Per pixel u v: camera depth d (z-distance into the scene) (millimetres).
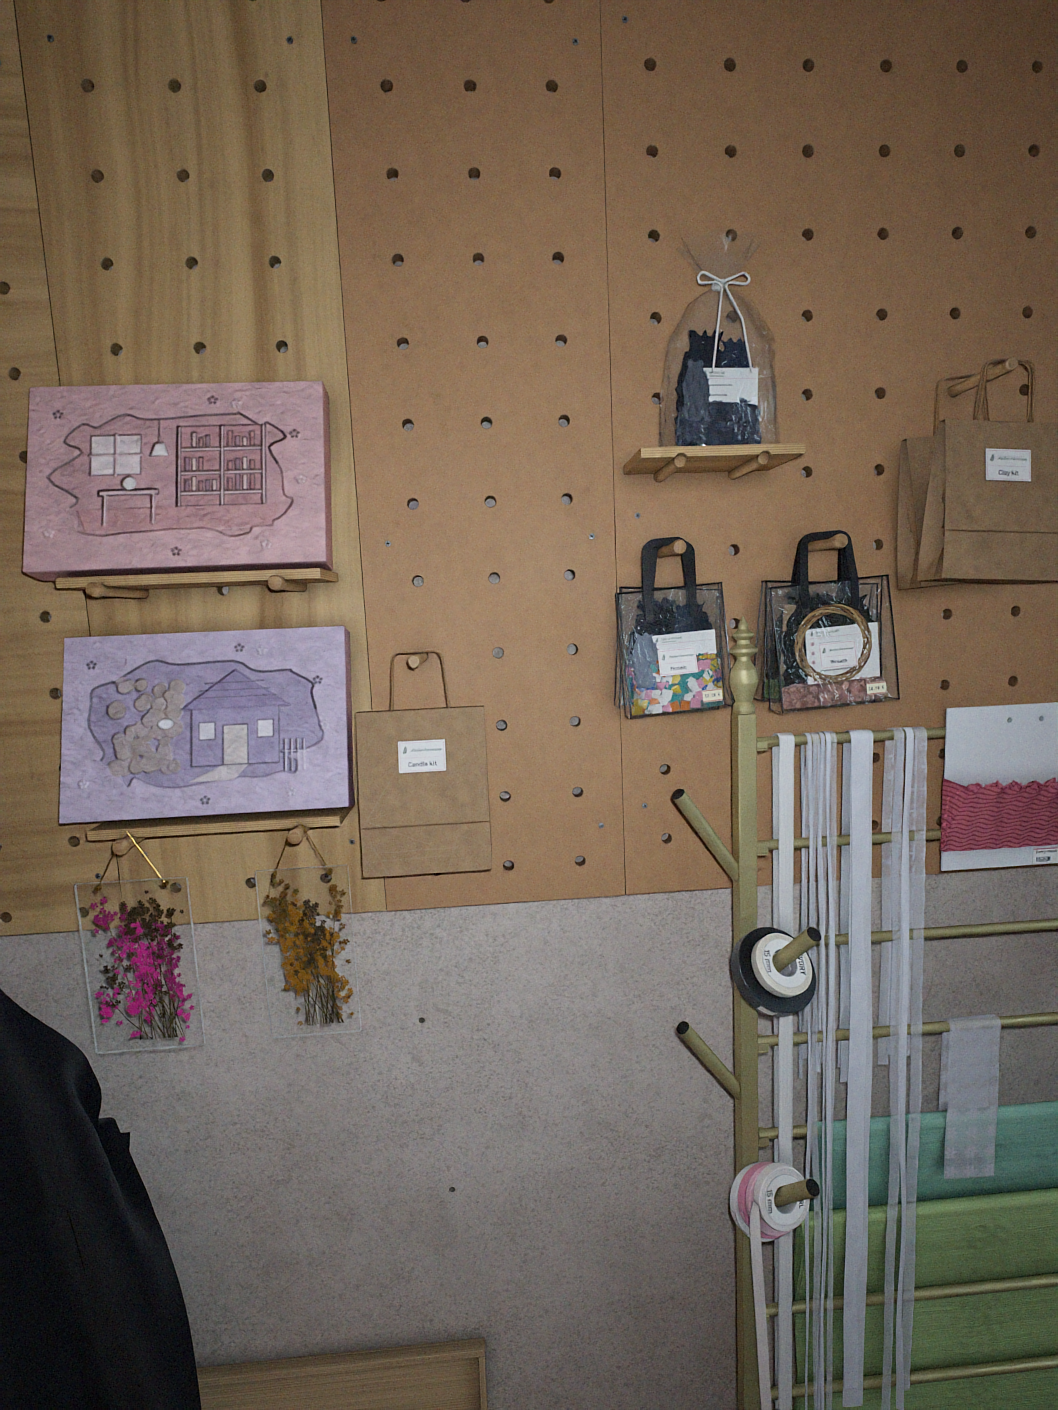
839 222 876
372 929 984
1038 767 871
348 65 819
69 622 872
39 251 820
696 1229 1074
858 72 857
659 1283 1081
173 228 827
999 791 806
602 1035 1026
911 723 961
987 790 812
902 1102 909
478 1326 1069
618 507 900
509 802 936
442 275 853
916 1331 979
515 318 864
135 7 797
